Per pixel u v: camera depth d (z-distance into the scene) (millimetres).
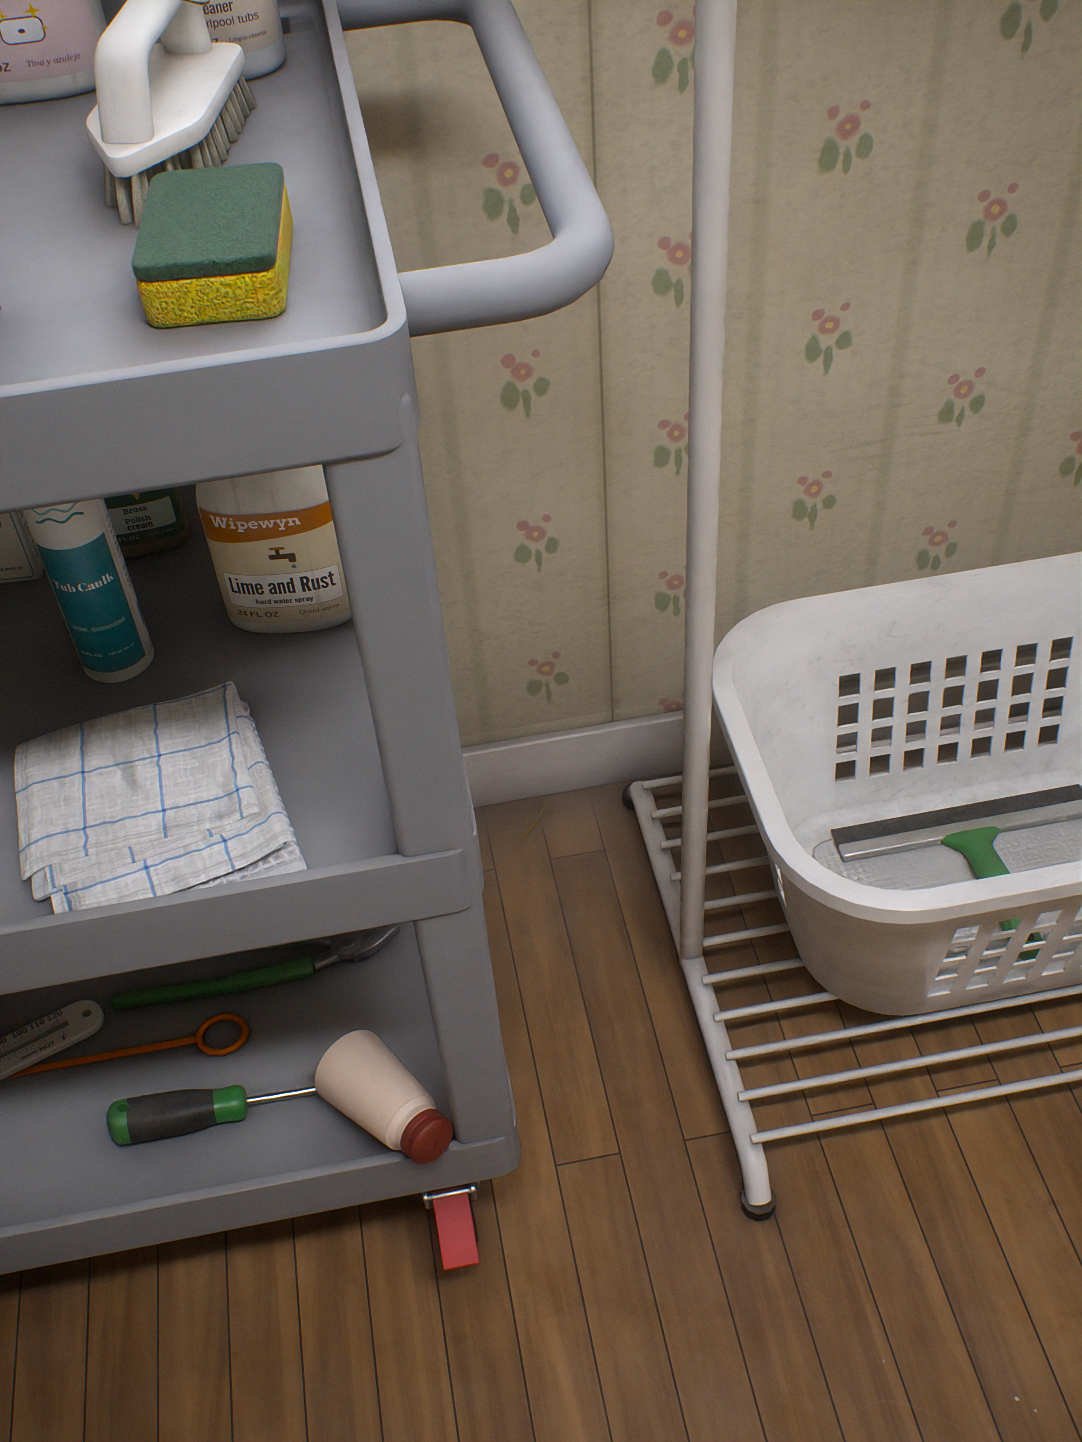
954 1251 1212
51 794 926
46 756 950
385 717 773
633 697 1514
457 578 1362
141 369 609
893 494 1384
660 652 1475
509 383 1225
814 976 1320
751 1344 1170
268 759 958
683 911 1319
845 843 1411
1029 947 1216
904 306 1241
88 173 805
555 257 658
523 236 1136
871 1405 1133
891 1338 1166
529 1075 1347
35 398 606
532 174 735
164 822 905
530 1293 1208
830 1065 1336
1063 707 1427
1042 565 1334
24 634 1057
